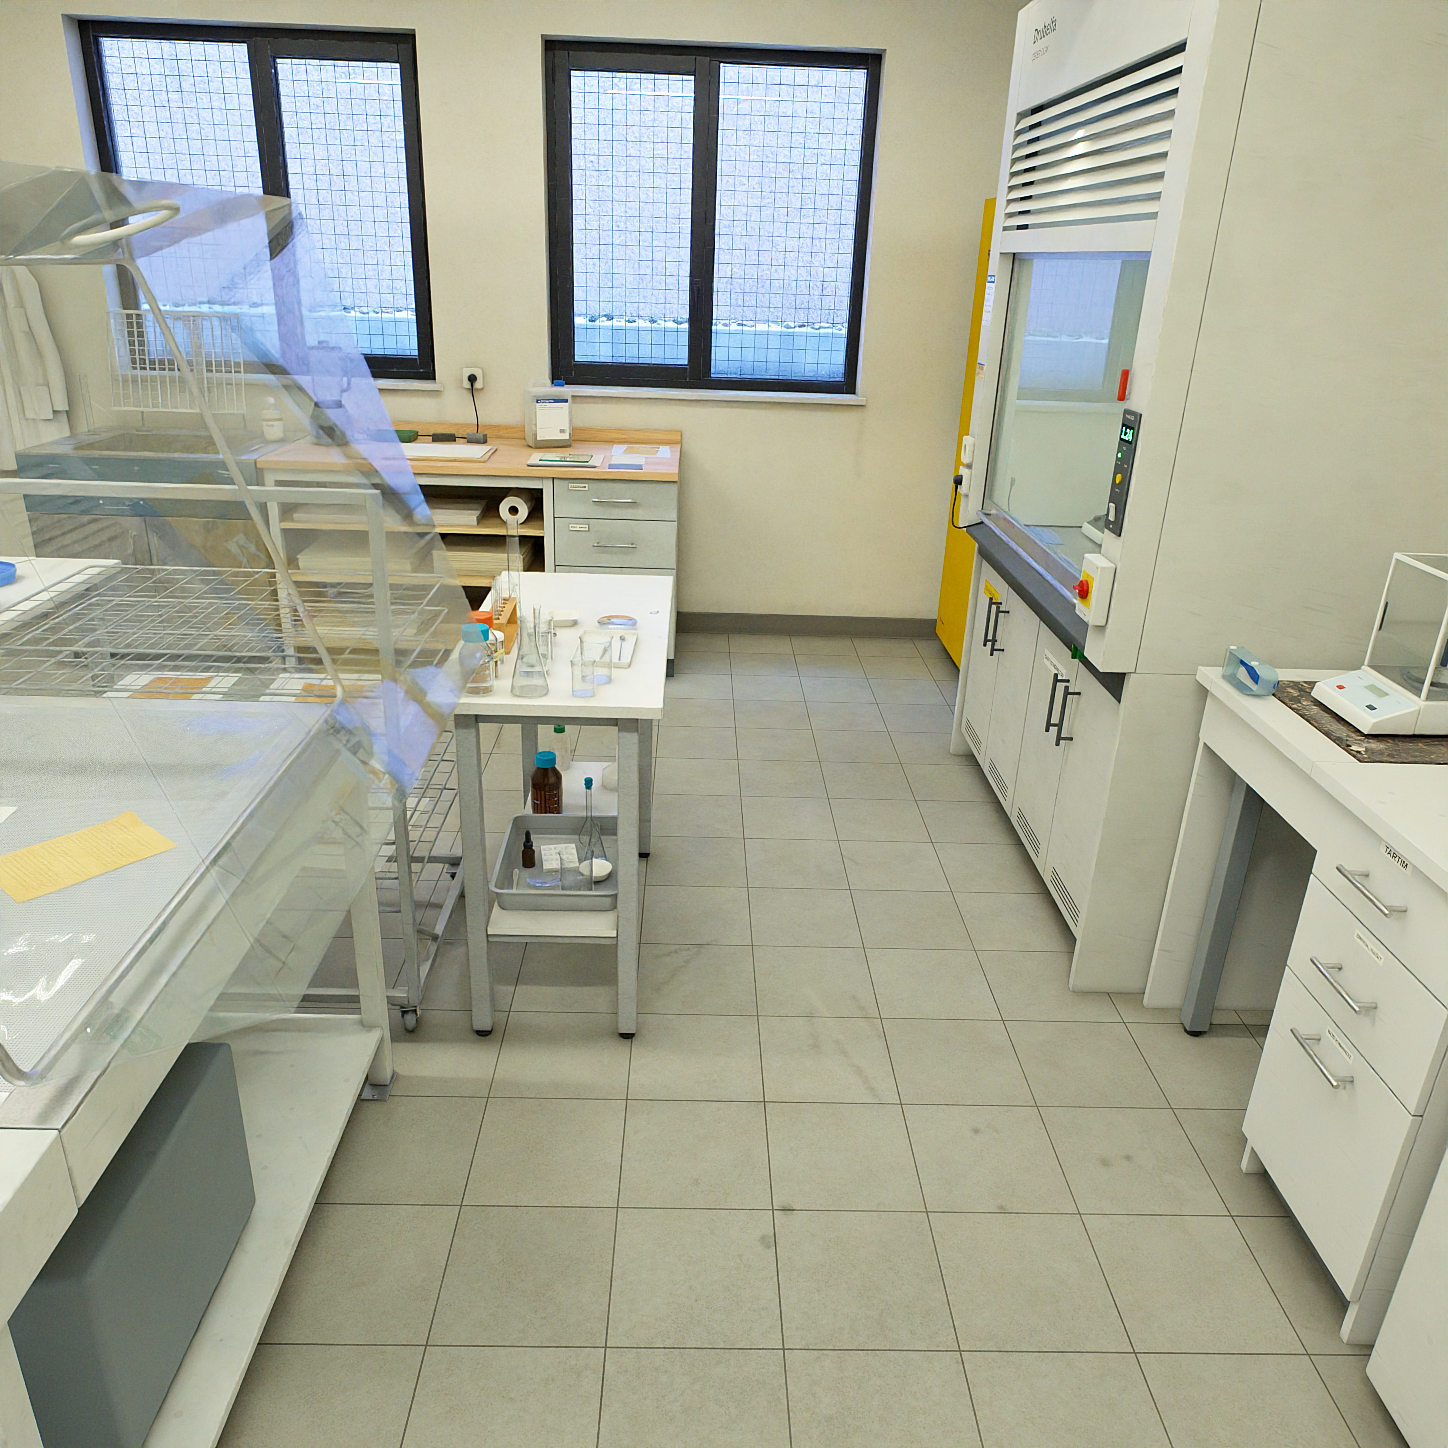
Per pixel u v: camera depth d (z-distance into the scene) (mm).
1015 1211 2191
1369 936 1872
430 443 4909
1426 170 2145
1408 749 2078
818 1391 1828
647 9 4490
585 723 2330
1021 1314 1976
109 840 1644
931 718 4550
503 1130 2344
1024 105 3236
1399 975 1792
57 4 4452
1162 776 2630
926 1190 2233
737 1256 2069
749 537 5318
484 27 4505
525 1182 2216
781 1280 2024
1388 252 2200
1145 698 2554
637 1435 1750
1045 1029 2718
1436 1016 1702
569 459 4629
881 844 3552
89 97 4688
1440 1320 1665
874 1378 1853
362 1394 1796
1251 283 2218
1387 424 2327
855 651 5298
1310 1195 2026
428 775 3900
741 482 5218
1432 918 1717
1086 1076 2565
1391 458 2354
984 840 3600
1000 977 2910
